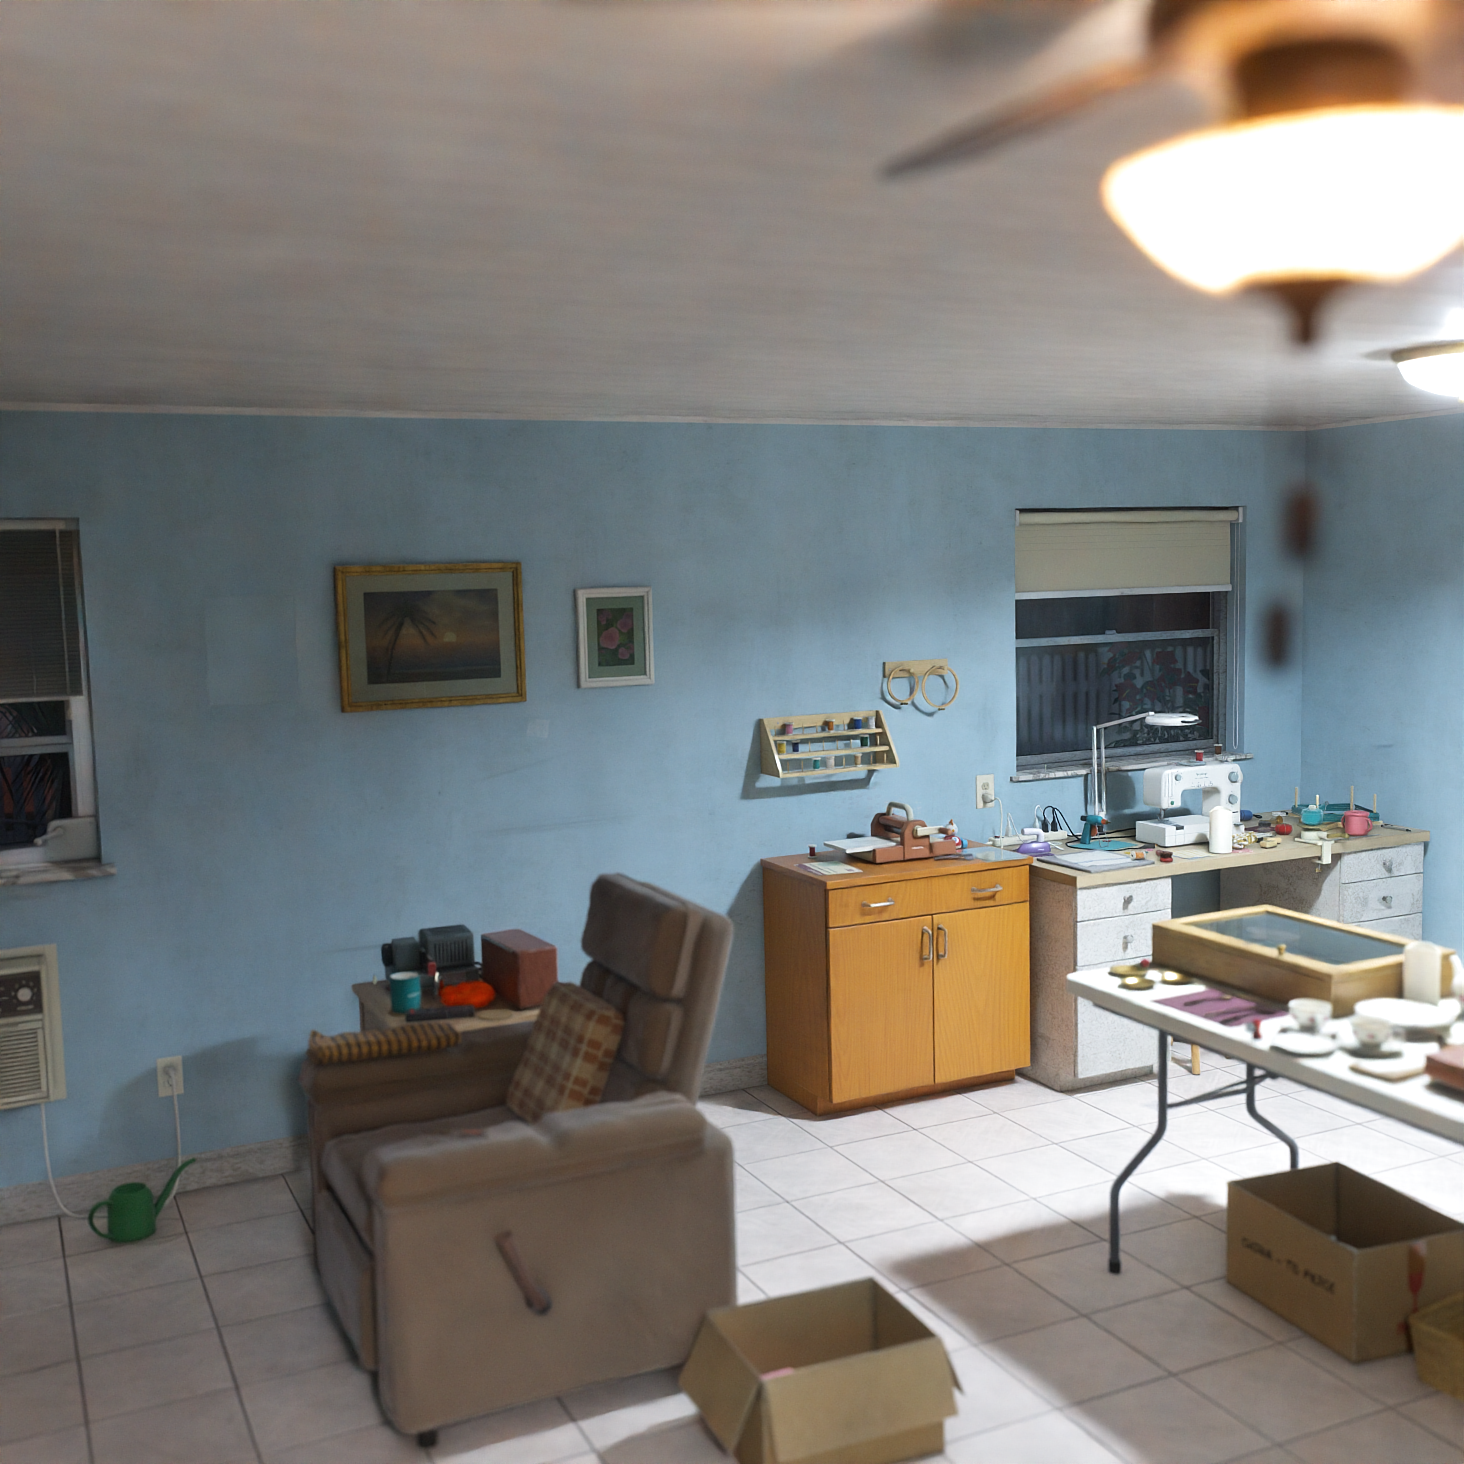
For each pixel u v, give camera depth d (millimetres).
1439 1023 3453
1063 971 5305
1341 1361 3565
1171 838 5647
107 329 3093
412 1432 3230
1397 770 6039
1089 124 1792
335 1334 3802
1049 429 5811
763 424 5316
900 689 5634
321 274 2570
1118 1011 3863
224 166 1881
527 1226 3289
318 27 1411
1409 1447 3224
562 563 5055
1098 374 4294
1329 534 6260
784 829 5482
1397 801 6049
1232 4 1039
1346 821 5806
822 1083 5141
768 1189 4601
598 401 4647
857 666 5551
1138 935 5336
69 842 4586
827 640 5491
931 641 5672
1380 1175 4605
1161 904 5367
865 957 5101
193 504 4566
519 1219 3280
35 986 4379
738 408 4972
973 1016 5302
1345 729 6254
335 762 4802
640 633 5173
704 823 5349
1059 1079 5367
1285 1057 3372
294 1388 3559
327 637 4760
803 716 5461
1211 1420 3335
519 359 3672
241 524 4627
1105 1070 5325
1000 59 1548
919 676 5663
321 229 2235
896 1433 3188
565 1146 3304
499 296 2816
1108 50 1530
